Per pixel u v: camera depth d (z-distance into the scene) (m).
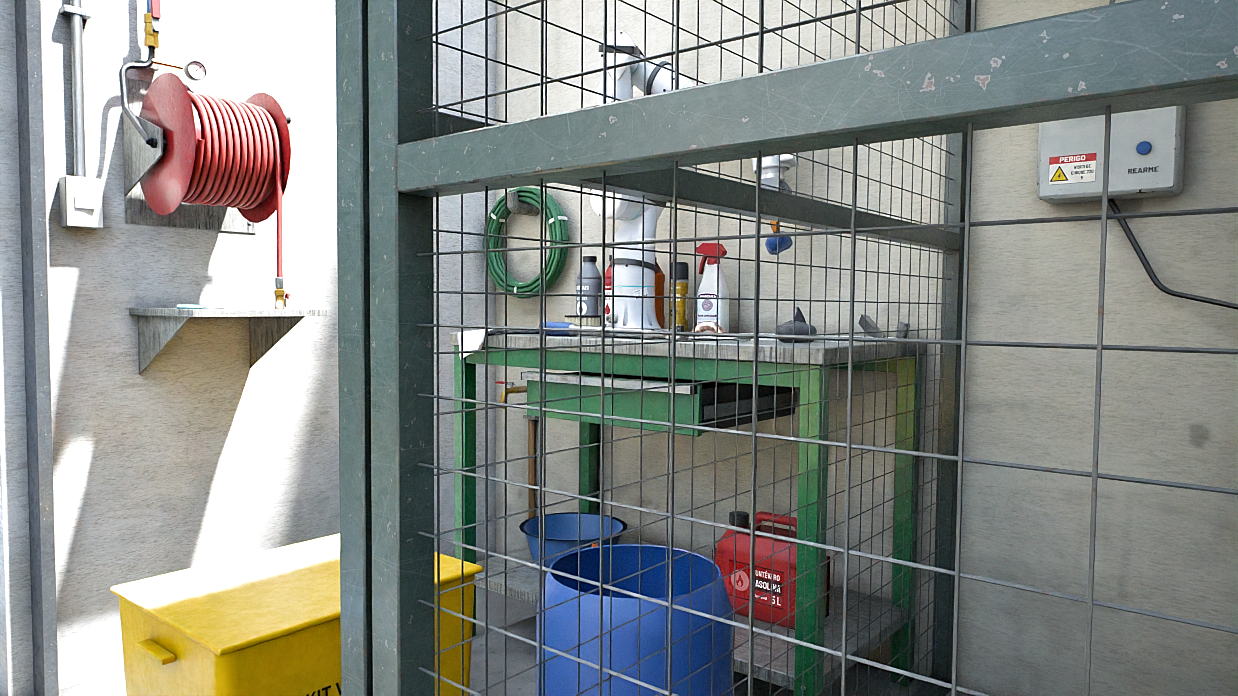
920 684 1.946
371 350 0.713
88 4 2.028
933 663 2.066
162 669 1.561
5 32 1.901
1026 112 0.388
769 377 1.709
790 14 2.298
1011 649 1.985
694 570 1.542
